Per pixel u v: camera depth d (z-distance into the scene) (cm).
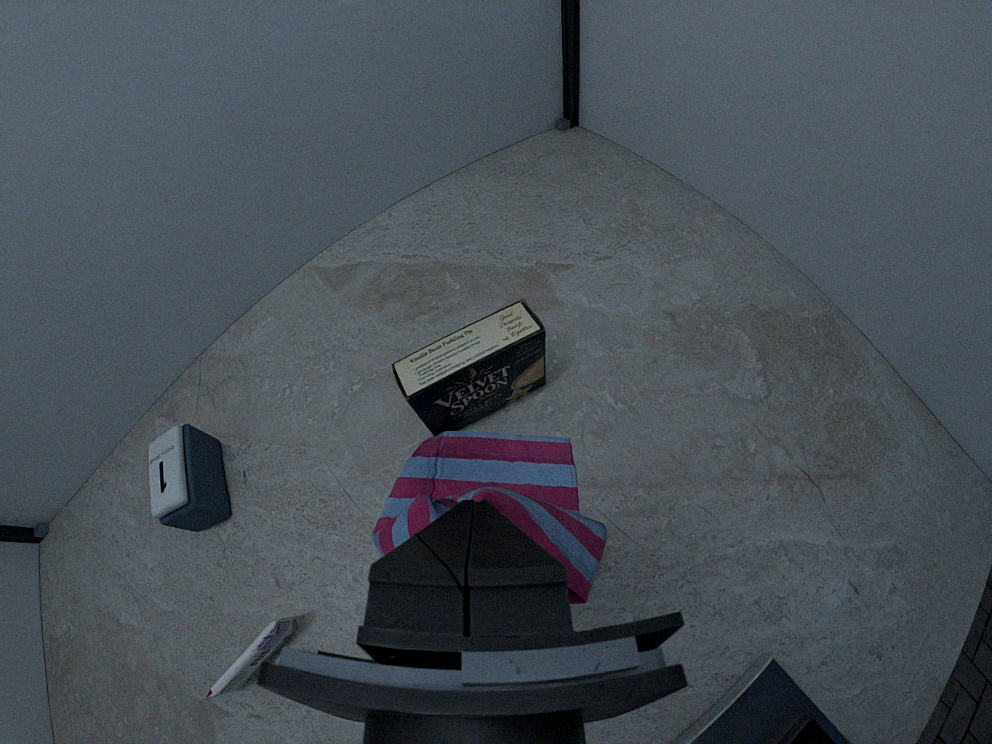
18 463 24.6
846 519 24.9
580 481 30.7
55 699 20.2
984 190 14.0
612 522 28.9
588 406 33.5
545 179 47.8
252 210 34.4
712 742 17.4
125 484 34.0
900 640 18.2
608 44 36.8
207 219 30.7
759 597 23.8
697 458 30.3
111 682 22.0
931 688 15.4
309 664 6.4
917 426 27.0
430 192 48.8
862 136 20.5
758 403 31.6
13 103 11.0
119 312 28.1
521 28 35.4
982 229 15.4
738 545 26.3
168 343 36.2
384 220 47.2
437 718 5.8
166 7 13.9
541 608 8.1
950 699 49.3
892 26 13.0
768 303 36.3
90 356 27.5
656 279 38.7
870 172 21.9
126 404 35.2
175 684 22.6
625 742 19.9
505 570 8.9
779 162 30.9
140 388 36.0
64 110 13.6
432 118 41.0
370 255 44.4
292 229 40.4
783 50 21.0
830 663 19.2
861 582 21.8
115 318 28.0
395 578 8.5
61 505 32.5
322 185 38.8
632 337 36.0
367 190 43.9
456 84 38.5
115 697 21.2
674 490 29.4
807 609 22.2
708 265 39.2
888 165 19.9
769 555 25.3
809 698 17.3
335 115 32.6
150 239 26.6
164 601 27.0
